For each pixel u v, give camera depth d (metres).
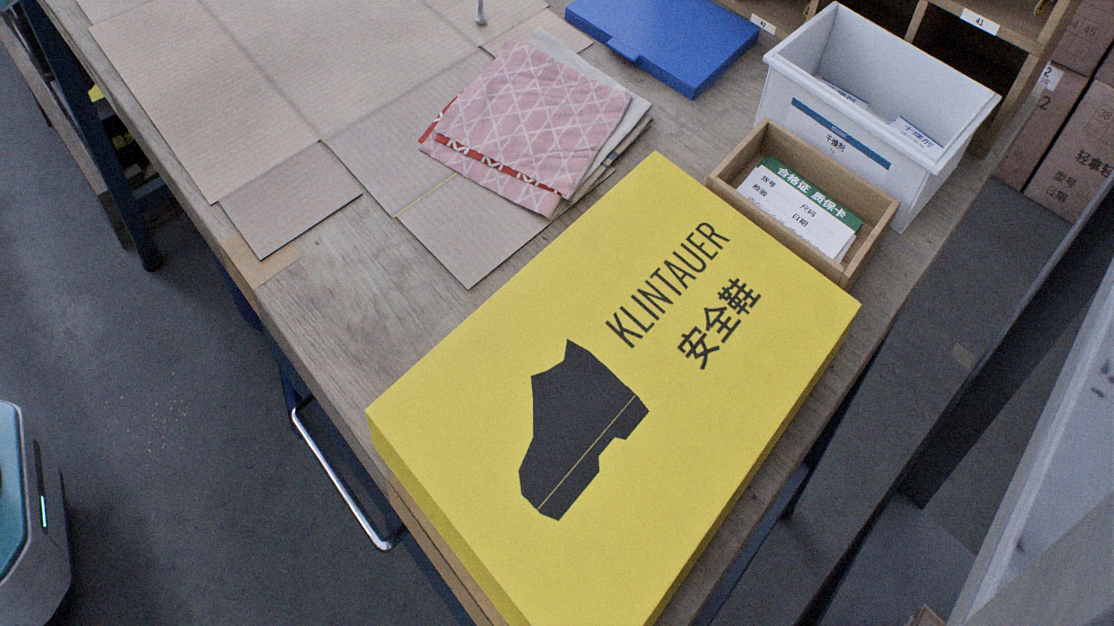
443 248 0.571
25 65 1.815
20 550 1.020
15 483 1.070
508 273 0.562
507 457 0.427
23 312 1.540
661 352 0.479
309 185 0.608
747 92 0.720
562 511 0.409
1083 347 0.245
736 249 0.538
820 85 0.609
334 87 0.690
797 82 0.619
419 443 0.430
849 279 0.530
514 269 0.564
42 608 1.074
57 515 1.161
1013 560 0.187
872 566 0.664
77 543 1.251
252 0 0.777
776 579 1.271
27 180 1.781
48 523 1.113
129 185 1.488
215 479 1.334
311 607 1.206
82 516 1.280
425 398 0.449
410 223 0.586
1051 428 0.222
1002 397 0.584
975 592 0.193
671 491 0.419
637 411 0.451
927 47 0.742
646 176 0.582
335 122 0.659
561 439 0.436
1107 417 0.215
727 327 0.494
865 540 0.682
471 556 0.401
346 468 1.360
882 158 0.591
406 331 0.524
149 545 1.255
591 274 0.516
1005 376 0.574
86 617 1.179
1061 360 1.593
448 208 0.599
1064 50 1.694
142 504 1.298
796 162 0.630
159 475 1.333
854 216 0.594
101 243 1.668
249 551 1.257
